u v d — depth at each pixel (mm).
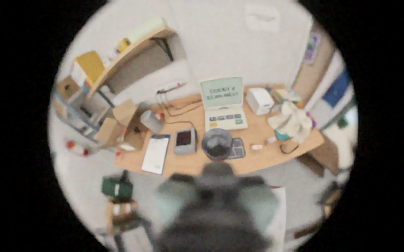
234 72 600
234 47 433
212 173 55
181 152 462
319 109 696
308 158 663
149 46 382
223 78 425
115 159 593
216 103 540
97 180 672
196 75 625
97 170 747
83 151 532
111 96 639
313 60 495
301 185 594
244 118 518
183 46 428
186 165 454
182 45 422
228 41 402
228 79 426
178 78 634
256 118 533
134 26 232
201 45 431
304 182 592
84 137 636
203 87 471
